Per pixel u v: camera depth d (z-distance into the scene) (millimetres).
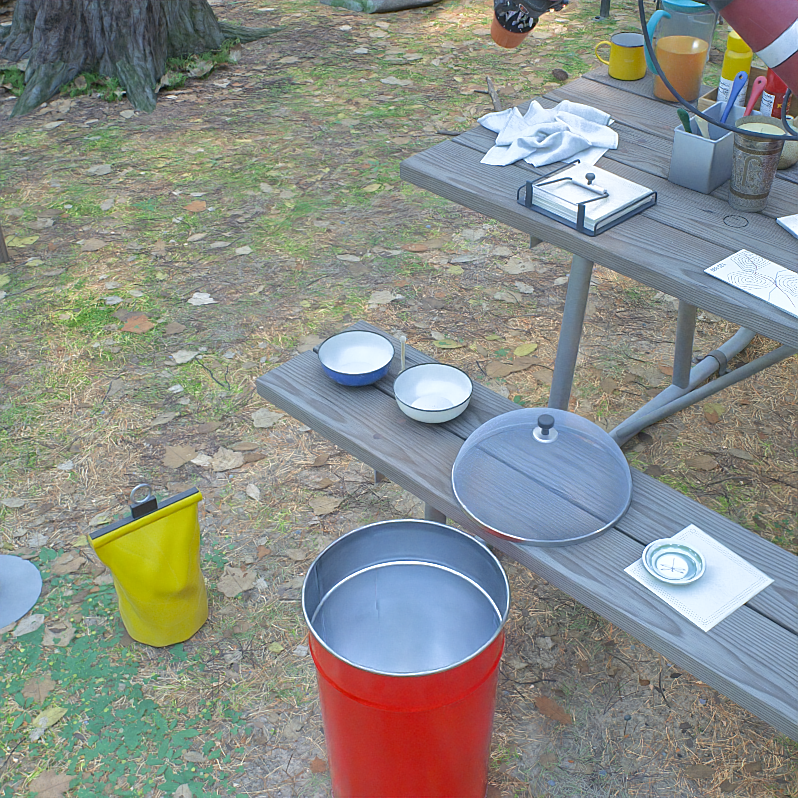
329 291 3232
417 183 2195
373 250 3409
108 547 2077
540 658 2178
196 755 2018
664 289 1876
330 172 3823
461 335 3047
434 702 1619
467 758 1758
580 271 2188
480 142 2265
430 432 2035
